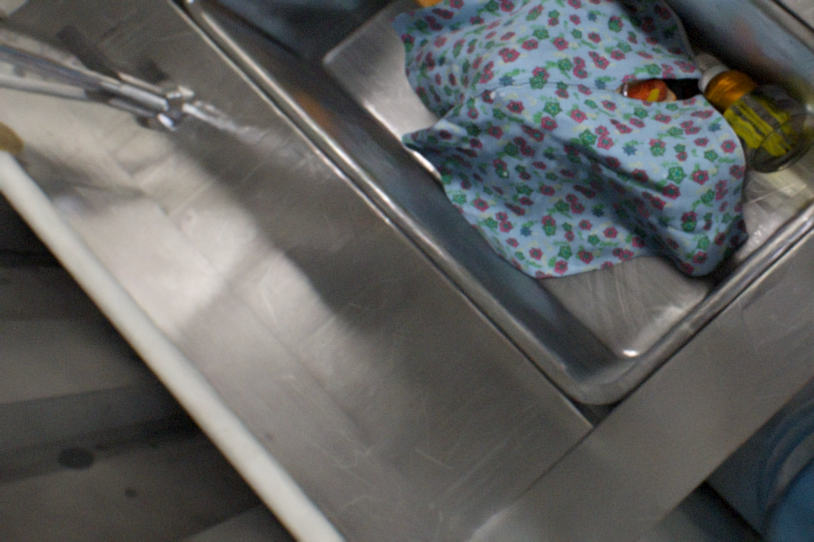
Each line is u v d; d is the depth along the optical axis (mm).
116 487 331
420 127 647
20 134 419
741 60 595
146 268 404
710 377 428
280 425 378
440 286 450
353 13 649
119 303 273
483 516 421
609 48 584
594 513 417
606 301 603
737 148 541
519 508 420
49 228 281
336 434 411
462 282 450
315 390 433
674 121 567
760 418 421
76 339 353
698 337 433
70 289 420
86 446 337
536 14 573
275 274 459
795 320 431
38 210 283
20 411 302
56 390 318
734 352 430
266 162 475
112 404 351
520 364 437
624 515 415
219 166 477
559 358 442
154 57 497
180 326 383
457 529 420
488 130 553
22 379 309
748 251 603
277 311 454
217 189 474
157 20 503
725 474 1049
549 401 431
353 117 592
